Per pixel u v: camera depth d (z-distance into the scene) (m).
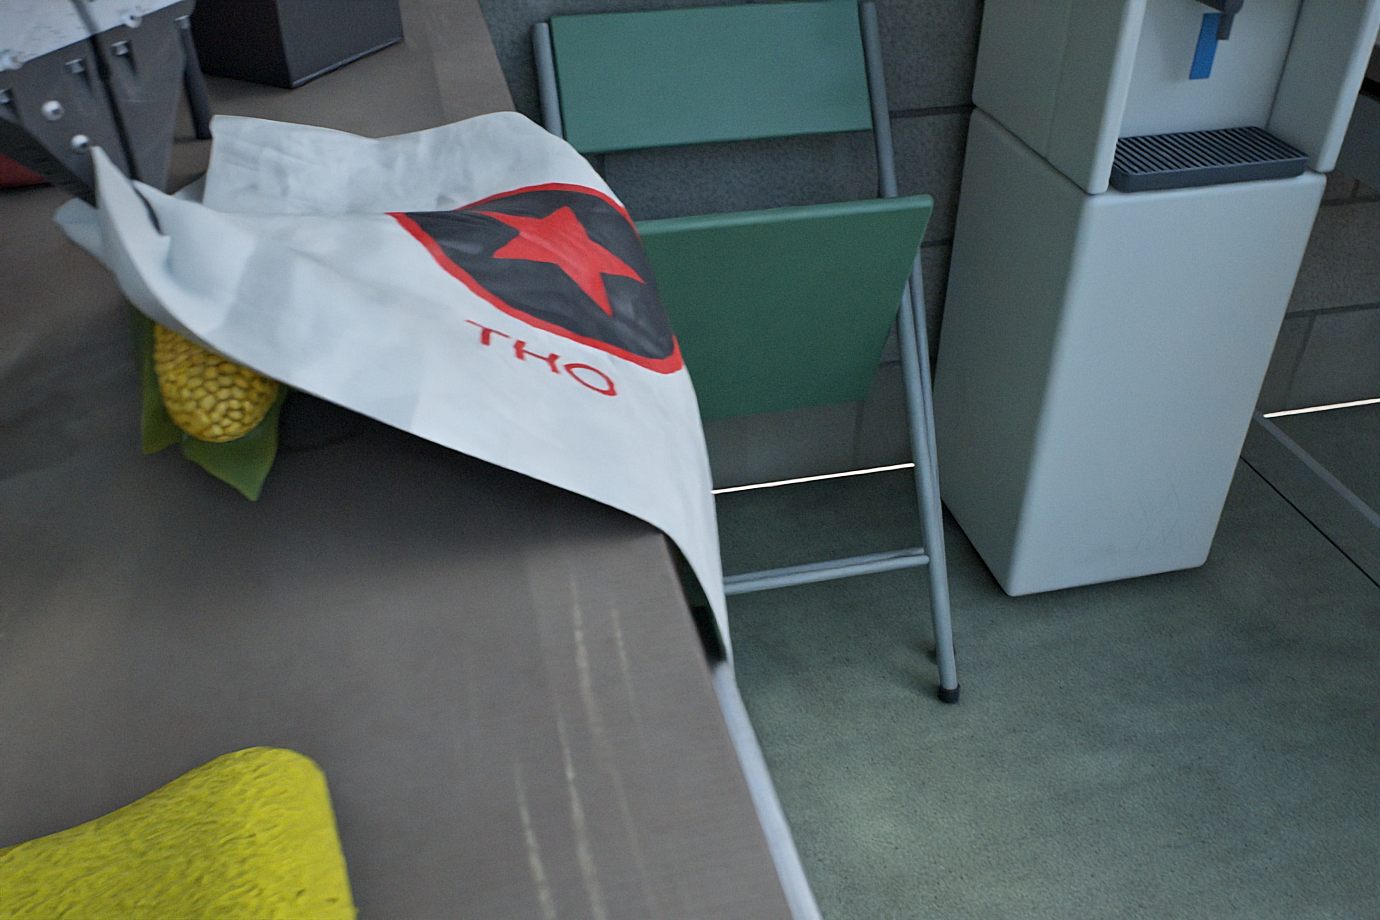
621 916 0.296
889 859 1.379
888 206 1.374
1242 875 1.361
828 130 1.535
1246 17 1.413
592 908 0.298
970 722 1.549
